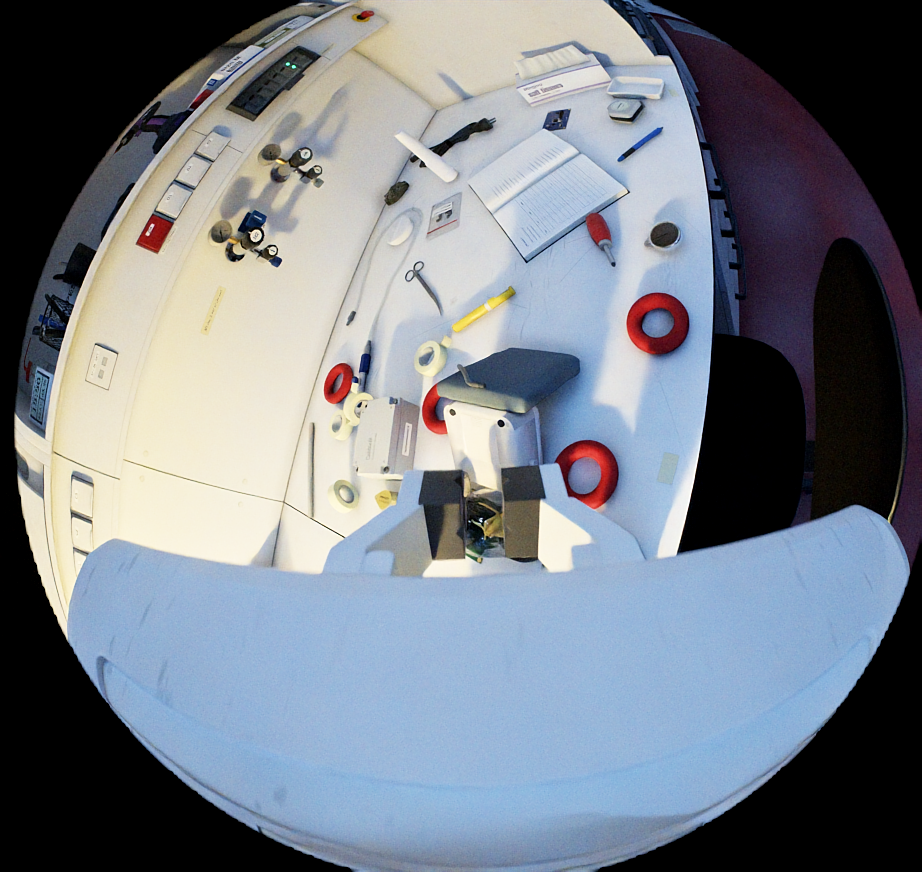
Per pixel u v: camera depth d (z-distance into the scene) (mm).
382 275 882
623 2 671
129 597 52
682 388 467
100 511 407
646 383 497
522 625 55
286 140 713
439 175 818
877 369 224
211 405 729
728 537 661
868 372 250
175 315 631
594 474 509
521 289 648
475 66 807
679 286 495
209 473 738
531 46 678
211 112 405
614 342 535
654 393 488
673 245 492
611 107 597
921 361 568
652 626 51
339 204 880
